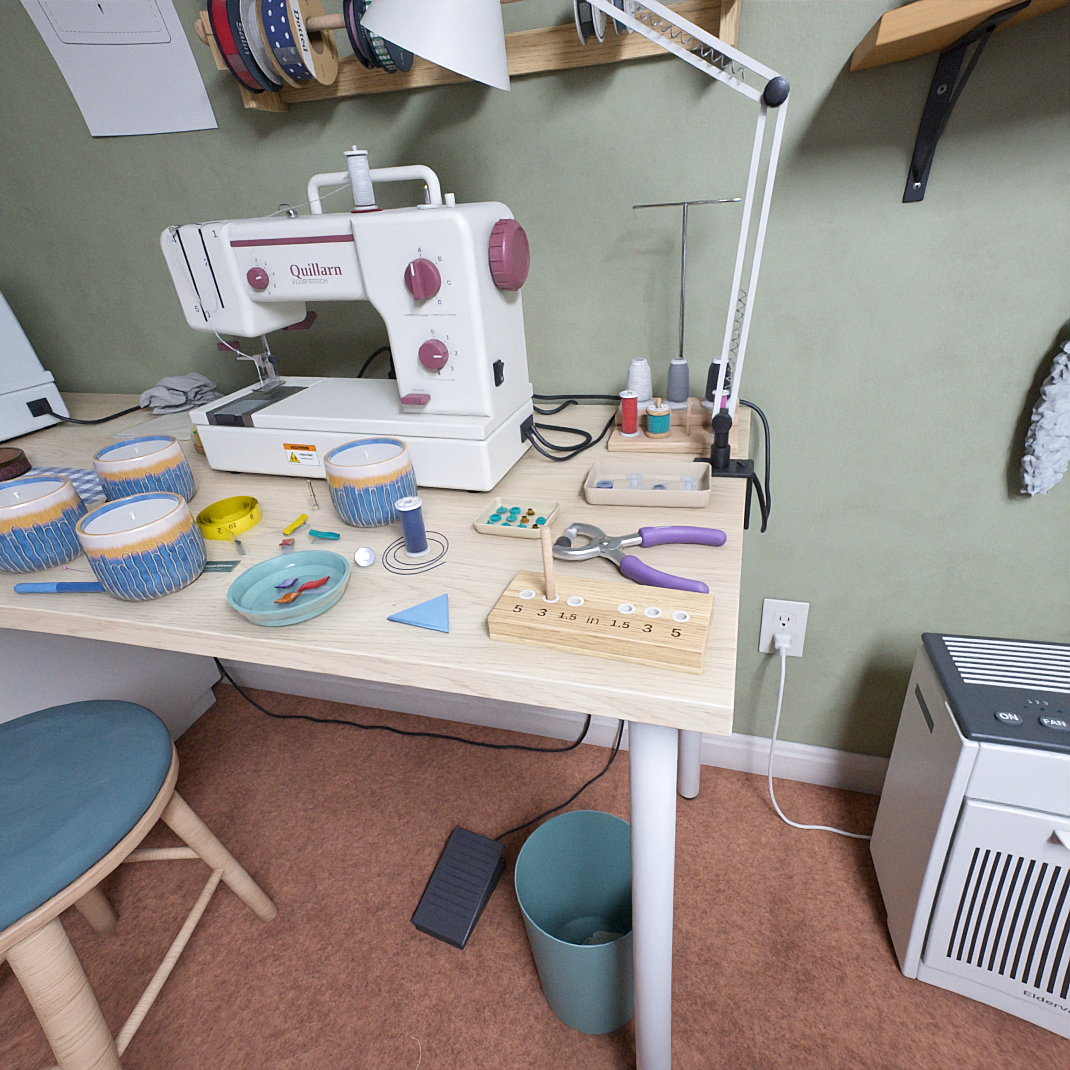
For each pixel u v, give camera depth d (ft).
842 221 2.660
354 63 2.853
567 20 2.606
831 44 2.428
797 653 3.692
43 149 3.542
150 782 2.573
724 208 2.755
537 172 2.893
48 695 3.863
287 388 2.852
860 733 3.853
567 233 2.978
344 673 1.699
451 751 4.525
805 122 2.543
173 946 2.963
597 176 2.833
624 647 1.514
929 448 2.983
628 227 2.894
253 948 3.472
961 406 2.863
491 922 3.477
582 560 1.954
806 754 4.003
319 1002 3.224
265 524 2.334
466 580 1.904
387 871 3.779
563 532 2.117
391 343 2.297
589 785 4.190
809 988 3.120
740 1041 2.966
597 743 4.463
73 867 2.307
